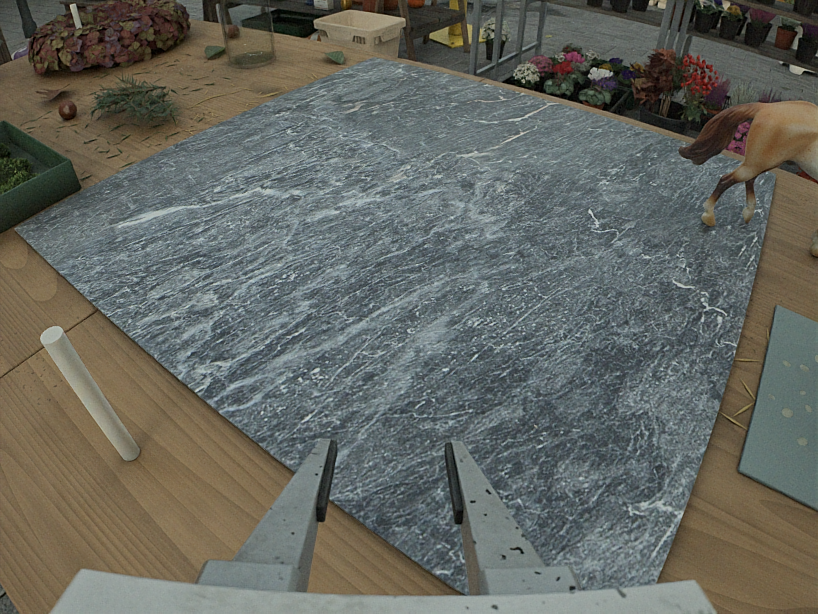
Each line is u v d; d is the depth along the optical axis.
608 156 0.532
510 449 0.279
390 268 0.394
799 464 0.264
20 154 0.564
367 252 0.409
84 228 0.439
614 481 0.263
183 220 0.445
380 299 0.369
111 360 0.331
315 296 0.371
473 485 0.131
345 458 0.276
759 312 0.362
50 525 0.243
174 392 0.312
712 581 0.223
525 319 0.353
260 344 0.337
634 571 0.226
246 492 0.264
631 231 0.431
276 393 0.308
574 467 0.270
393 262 0.399
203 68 0.767
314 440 0.284
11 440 0.281
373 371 0.321
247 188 0.483
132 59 0.798
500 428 0.289
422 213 0.449
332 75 0.710
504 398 0.305
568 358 0.327
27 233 0.436
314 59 0.780
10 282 0.391
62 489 0.260
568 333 0.343
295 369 0.322
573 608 0.073
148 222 0.443
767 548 0.232
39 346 0.339
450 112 0.610
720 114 0.395
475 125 0.583
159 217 0.449
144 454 0.279
